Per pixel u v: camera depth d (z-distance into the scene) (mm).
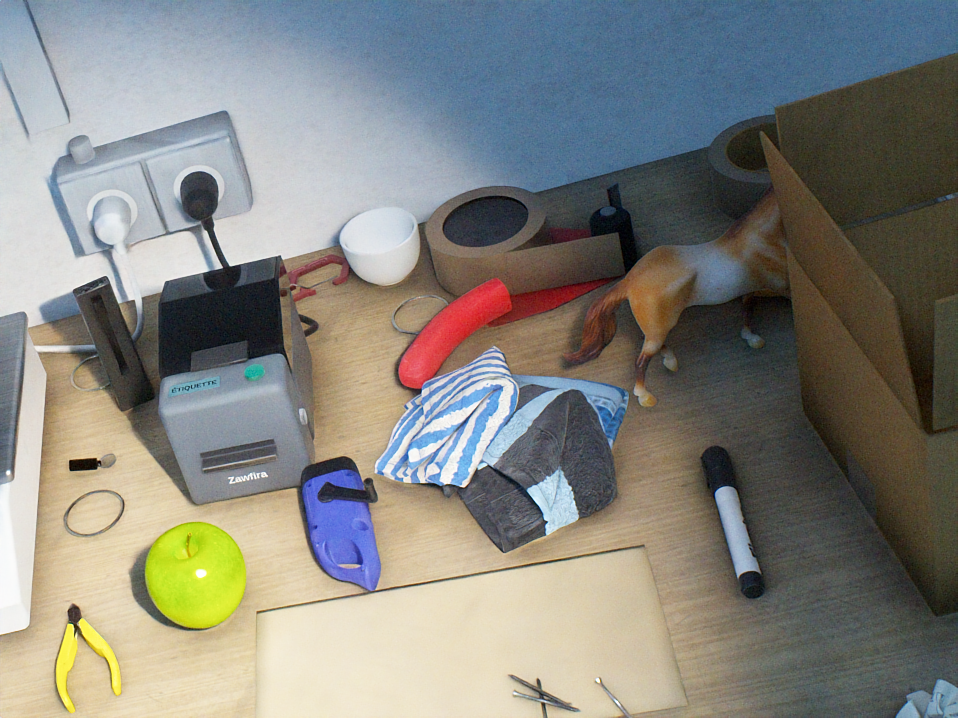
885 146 1118
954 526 1015
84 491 1436
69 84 1532
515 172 1587
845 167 1125
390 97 1541
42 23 1497
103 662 1262
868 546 1122
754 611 1108
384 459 1327
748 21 1497
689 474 1227
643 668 1099
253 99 1542
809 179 1129
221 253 1541
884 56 1517
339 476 1300
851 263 984
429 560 1240
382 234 1566
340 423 1401
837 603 1093
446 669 1151
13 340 1474
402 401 1399
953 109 1106
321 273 1590
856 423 1110
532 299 1451
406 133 1563
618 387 1306
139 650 1260
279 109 1548
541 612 1165
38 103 1519
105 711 1220
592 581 1173
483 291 1411
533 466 1219
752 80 1531
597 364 1358
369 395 1419
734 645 1091
